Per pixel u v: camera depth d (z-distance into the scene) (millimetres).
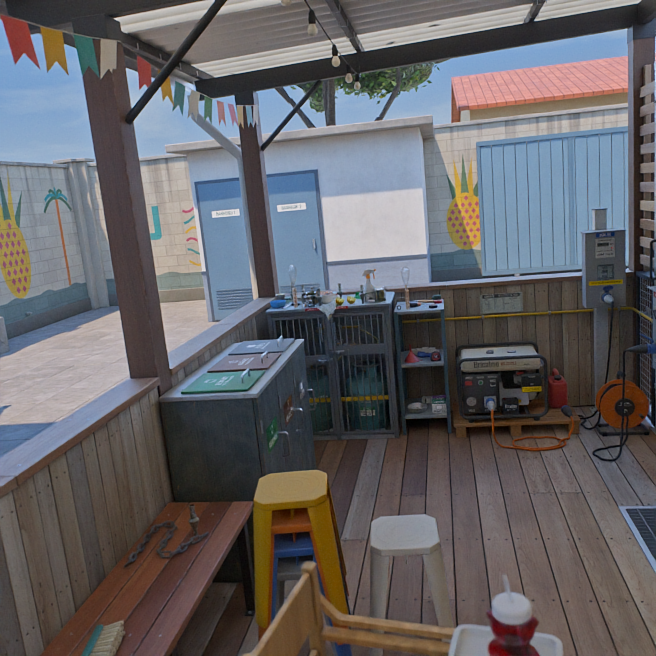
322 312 4619
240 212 9792
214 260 10010
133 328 2976
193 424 2972
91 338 9837
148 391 2882
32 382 7450
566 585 2853
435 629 1490
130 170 2856
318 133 9125
